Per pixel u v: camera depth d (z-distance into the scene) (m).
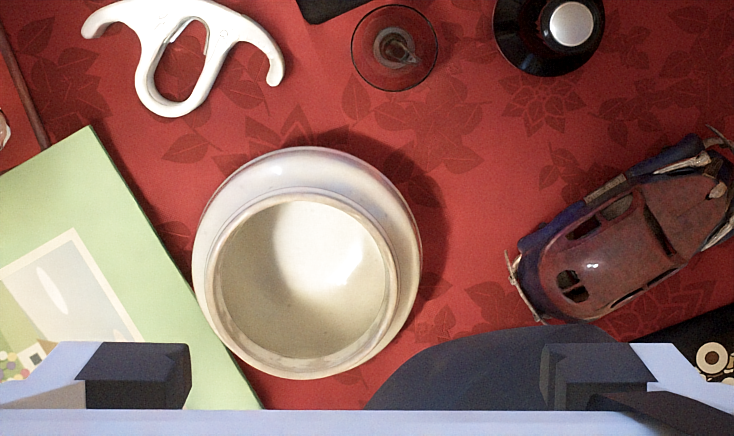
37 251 0.619
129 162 0.630
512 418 0.082
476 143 0.627
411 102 0.623
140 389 0.119
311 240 0.629
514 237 0.636
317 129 0.626
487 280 0.641
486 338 0.240
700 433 0.072
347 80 0.621
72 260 0.620
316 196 0.516
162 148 0.628
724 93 0.621
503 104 0.623
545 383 0.132
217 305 0.530
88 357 0.126
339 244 0.629
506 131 0.626
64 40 0.618
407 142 0.627
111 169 0.611
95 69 0.621
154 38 0.593
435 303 0.643
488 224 0.635
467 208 0.633
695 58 0.618
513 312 0.644
